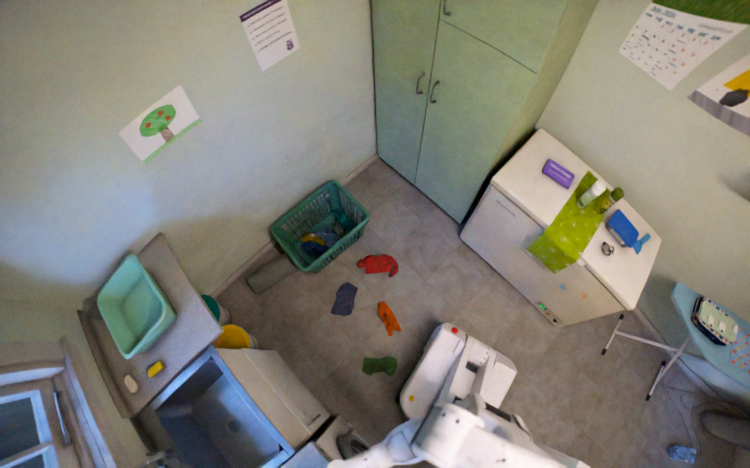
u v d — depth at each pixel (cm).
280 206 200.4
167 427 103.1
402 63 145.0
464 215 207.7
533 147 153.6
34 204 70.9
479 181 168.4
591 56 111.4
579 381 182.9
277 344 200.7
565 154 152.0
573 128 151.6
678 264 137.0
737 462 149.2
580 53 115.3
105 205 98.7
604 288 130.5
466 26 101.3
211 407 128.4
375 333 202.4
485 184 178.9
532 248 152.2
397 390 188.2
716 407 162.6
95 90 67.5
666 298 159.3
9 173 61.7
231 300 212.7
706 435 156.2
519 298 207.7
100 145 81.7
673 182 114.1
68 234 88.8
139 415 102.4
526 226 151.6
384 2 119.9
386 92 174.2
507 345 196.0
